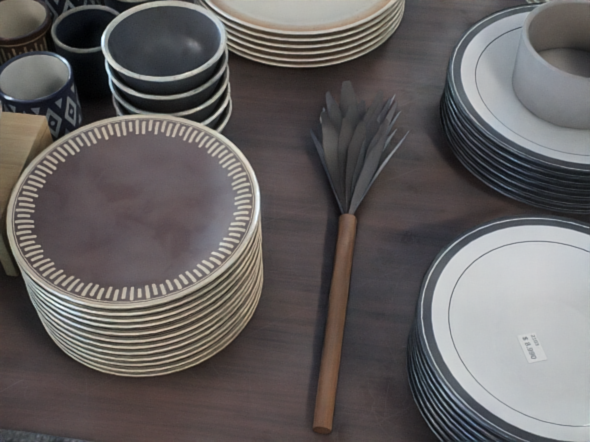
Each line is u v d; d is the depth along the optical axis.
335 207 0.886
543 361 0.687
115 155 0.768
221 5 0.981
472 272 0.710
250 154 0.932
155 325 0.692
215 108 0.906
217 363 0.771
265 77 1.010
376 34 0.995
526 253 0.726
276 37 0.961
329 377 0.742
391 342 0.786
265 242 0.857
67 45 0.982
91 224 0.720
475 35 0.936
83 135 0.771
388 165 0.924
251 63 1.025
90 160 0.762
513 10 0.964
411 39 1.056
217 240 0.704
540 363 0.686
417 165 0.924
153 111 0.840
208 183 0.749
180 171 0.759
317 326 0.796
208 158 0.761
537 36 0.905
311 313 0.805
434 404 0.670
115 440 0.724
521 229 0.732
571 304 0.719
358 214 0.881
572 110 0.841
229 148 0.763
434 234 0.865
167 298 0.663
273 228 0.868
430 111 0.977
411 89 0.999
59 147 0.762
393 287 0.824
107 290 0.668
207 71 0.814
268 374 0.764
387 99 0.988
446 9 1.094
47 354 0.775
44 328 0.792
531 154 0.825
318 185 0.905
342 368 0.769
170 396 0.750
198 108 0.833
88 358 0.739
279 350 0.780
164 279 0.678
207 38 0.862
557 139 0.856
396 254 0.849
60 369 0.765
